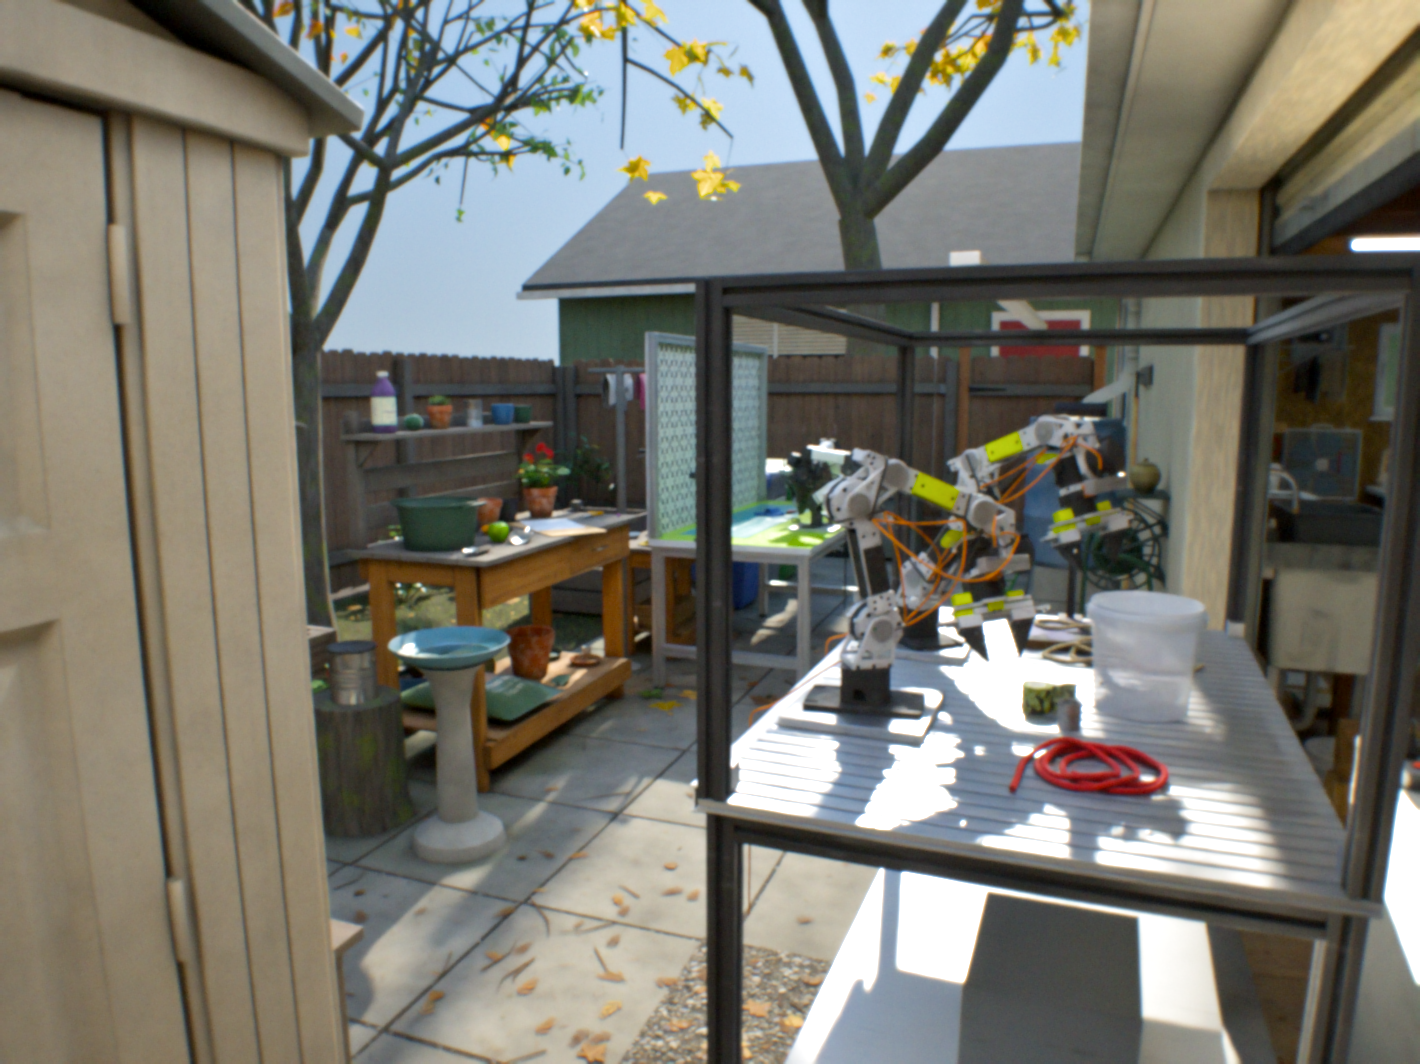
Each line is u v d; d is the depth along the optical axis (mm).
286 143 1043
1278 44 1820
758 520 5153
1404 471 1001
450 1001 2254
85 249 847
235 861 1047
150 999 945
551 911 2664
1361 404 6973
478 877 2850
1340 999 1107
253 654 1063
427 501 3661
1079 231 4774
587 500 9606
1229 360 2839
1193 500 2928
